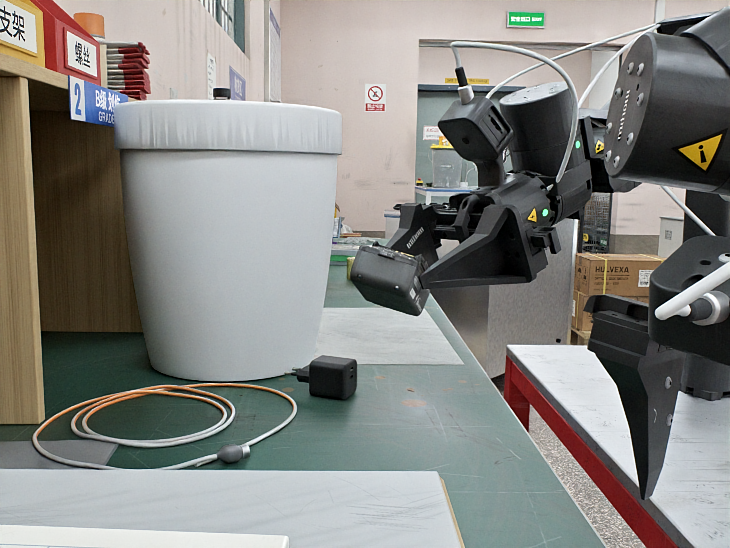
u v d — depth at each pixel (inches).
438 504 8.32
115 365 34.96
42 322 41.80
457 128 21.94
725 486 23.58
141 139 30.27
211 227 30.29
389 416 28.34
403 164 264.31
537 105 22.18
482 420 28.07
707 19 11.33
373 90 259.90
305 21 255.72
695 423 29.58
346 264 74.04
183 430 26.43
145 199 31.03
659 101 10.68
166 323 32.08
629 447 26.83
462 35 257.97
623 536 80.82
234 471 9.14
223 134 29.40
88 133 40.26
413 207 23.56
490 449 25.12
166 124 29.58
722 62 10.75
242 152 29.89
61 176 40.58
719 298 8.91
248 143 29.67
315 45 257.06
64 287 41.53
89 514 7.94
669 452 26.41
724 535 20.34
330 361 30.53
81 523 7.73
